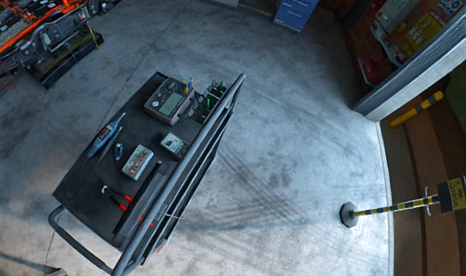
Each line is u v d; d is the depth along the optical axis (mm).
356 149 2222
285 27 3053
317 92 2498
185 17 2573
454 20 1022
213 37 2482
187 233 1364
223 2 2851
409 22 1868
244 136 1890
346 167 2048
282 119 2112
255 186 1685
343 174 1992
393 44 2178
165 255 1243
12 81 1289
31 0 955
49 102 1476
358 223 1756
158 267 1186
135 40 2127
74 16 1014
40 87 1506
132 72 1899
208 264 1291
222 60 2305
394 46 2150
